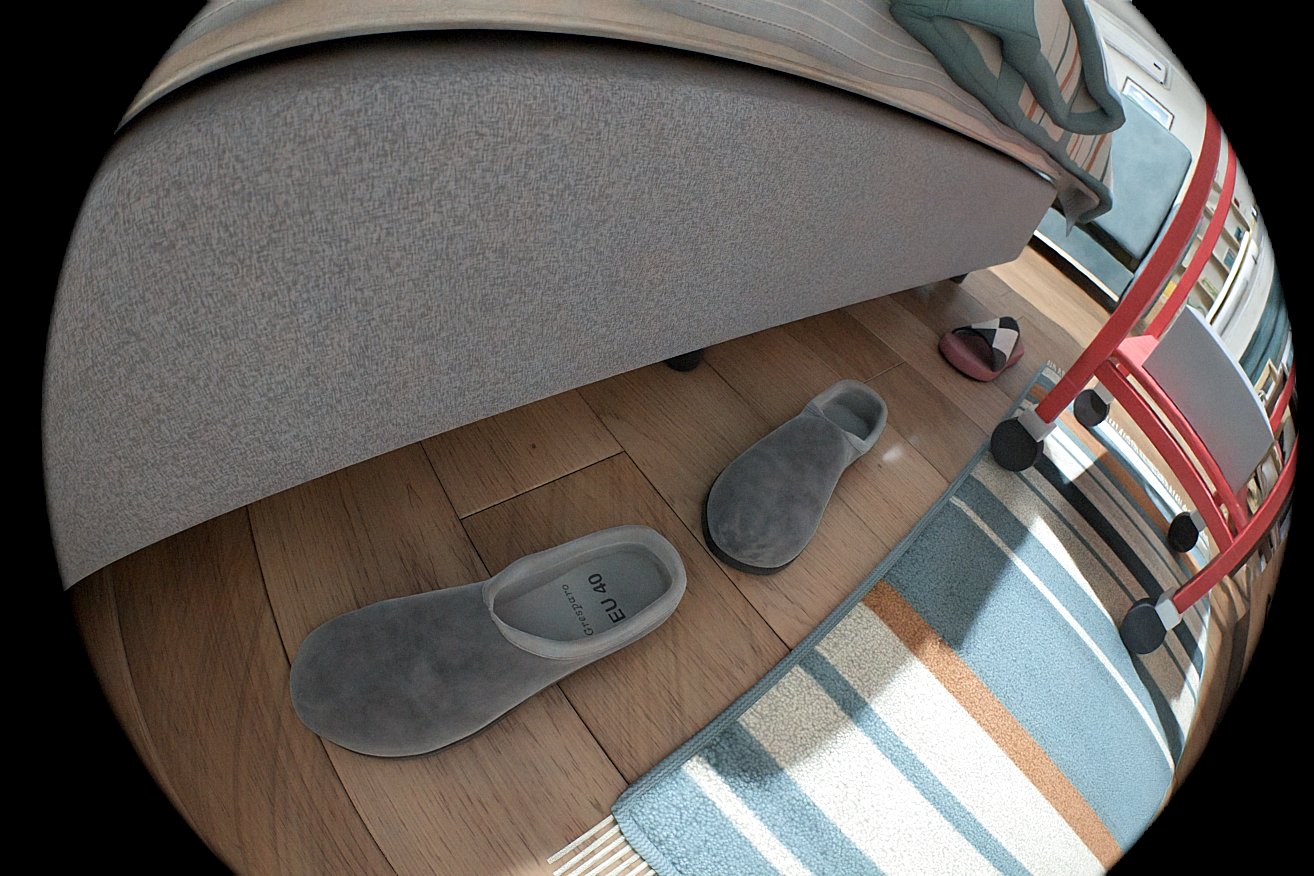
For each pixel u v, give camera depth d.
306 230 0.157
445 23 0.147
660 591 0.362
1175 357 0.396
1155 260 0.362
